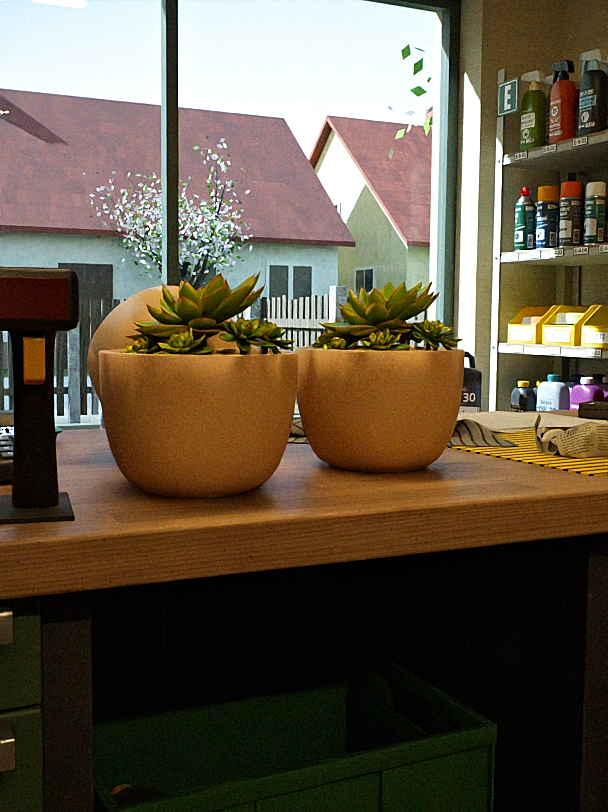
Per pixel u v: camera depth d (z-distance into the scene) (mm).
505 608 1158
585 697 973
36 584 674
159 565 711
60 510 751
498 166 3170
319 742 1211
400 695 1395
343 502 816
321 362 950
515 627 1141
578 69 3317
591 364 3300
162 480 809
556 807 1017
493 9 3245
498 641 1172
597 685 977
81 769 756
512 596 1144
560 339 2941
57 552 678
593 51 2800
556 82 2929
